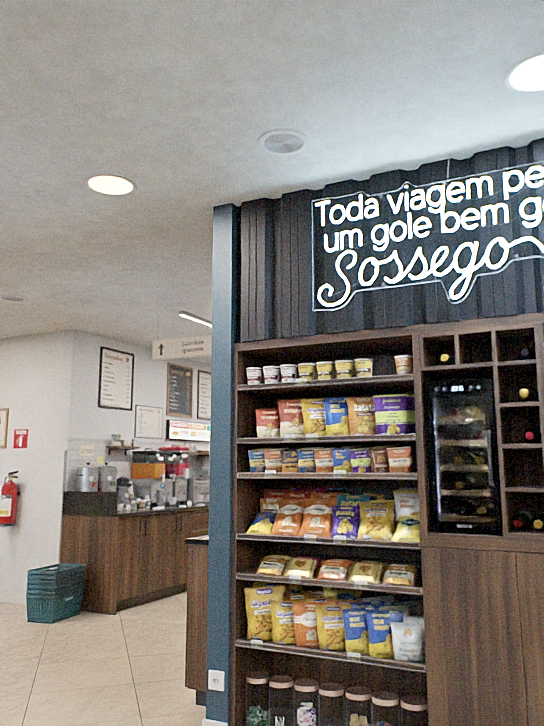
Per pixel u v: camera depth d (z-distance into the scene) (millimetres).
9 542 6770
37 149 2997
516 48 2295
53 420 6745
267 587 3273
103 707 3719
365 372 3161
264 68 2393
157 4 2073
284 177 3274
